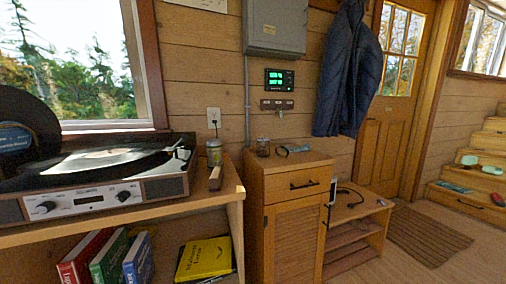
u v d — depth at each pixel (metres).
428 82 1.391
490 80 1.639
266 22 0.660
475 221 1.309
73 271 0.357
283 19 0.682
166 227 0.729
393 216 1.368
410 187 1.570
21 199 0.270
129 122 0.758
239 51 0.750
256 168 0.618
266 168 0.528
